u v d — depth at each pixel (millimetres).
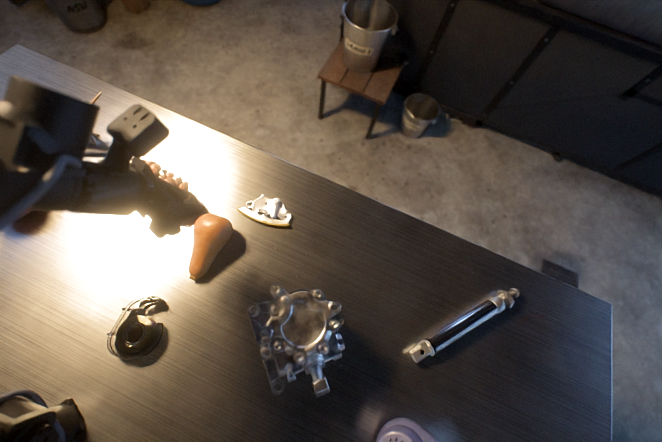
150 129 315
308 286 561
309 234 604
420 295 576
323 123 1819
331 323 424
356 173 1692
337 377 503
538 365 545
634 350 1436
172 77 1844
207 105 1782
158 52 1919
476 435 489
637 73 1331
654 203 1831
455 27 1479
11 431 323
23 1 1941
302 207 628
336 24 2229
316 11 2268
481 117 1836
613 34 1245
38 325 488
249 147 677
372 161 1739
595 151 1722
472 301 582
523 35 1389
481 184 1753
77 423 431
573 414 517
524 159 1869
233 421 462
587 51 1339
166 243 566
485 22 1408
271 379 443
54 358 472
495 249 1584
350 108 1893
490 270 614
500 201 1716
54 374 463
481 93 1712
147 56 1895
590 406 525
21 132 235
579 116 1594
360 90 1516
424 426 486
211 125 1724
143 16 2044
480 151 1858
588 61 1369
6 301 498
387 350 529
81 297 512
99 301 513
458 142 1870
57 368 467
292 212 621
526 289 604
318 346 415
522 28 1367
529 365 543
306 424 471
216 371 488
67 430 412
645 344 1454
